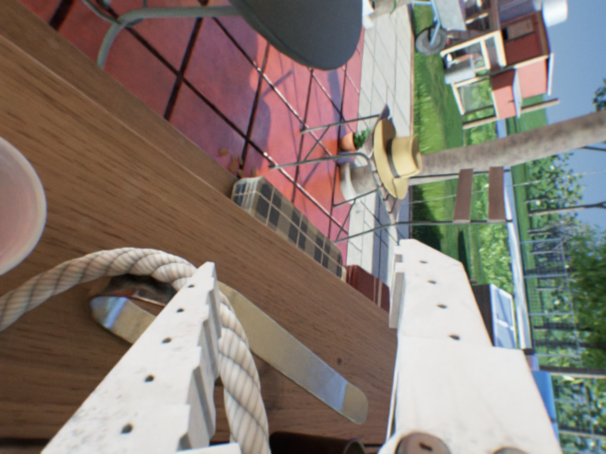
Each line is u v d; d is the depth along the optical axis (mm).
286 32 501
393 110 3353
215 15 652
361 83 2766
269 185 763
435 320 77
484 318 4823
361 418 234
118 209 218
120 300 207
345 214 2267
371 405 466
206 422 77
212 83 1432
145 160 237
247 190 743
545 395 2392
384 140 1590
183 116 1290
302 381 195
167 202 247
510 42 5990
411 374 53
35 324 176
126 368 70
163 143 640
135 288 155
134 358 73
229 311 124
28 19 486
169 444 56
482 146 1902
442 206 4237
